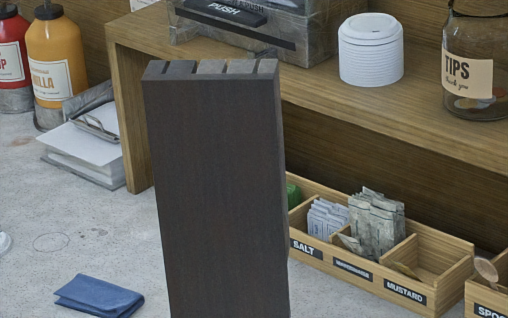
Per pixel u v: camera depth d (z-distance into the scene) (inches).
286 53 65.06
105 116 82.67
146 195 76.86
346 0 65.11
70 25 83.19
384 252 66.31
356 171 73.69
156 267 69.67
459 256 65.00
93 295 66.61
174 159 53.95
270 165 53.49
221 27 67.80
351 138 72.83
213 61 53.40
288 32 64.30
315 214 69.62
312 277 67.72
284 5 64.50
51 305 67.13
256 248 55.70
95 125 81.62
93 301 66.11
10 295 68.25
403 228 66.28
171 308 57.96
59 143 79.65
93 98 83.22
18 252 72.08
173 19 70.47
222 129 52.92
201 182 54.35
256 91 51.82
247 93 51.92
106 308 65.34
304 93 62.38
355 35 61.32
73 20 87.77
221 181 54.20
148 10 73.33
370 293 66.02
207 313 57.84
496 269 62.33
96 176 78.70
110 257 70.92
